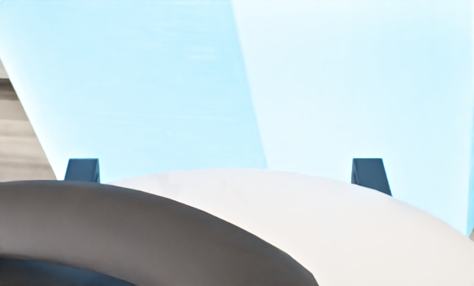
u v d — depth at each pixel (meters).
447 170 0.204
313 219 0.107
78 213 0.078
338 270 0.100
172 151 0.211
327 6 0.174
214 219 0.070
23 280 0.089
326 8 0.174
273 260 0.064
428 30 0.176
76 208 0.078
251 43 0.182
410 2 0.172
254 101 0.193
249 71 0.187
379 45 0.180
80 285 0.084
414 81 0.186
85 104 0.205
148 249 0.071
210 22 0.180
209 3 0.176
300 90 0.190
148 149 0.212
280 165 0.207
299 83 0.189
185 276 0.068
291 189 0.113
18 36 0.193
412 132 0.196
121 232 0.073
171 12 0.180
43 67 0.198
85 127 0.211
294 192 0.112
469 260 0.113
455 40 0.177
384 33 0.177
